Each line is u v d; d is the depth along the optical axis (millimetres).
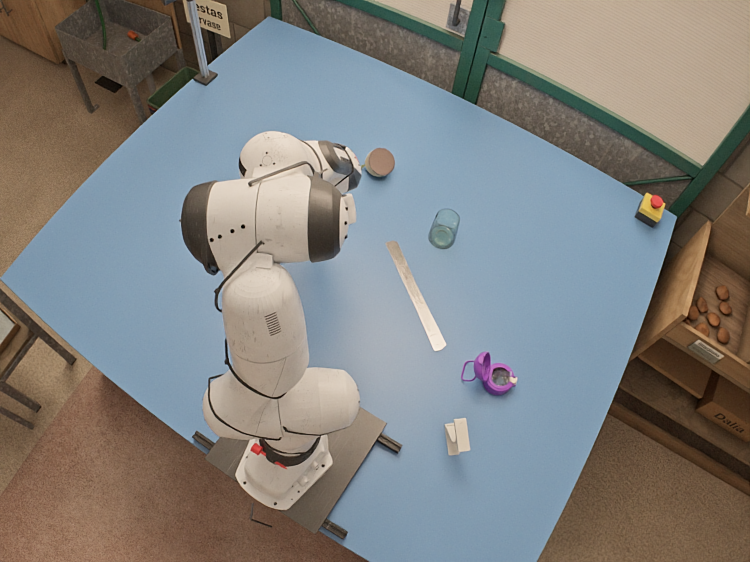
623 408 2062
